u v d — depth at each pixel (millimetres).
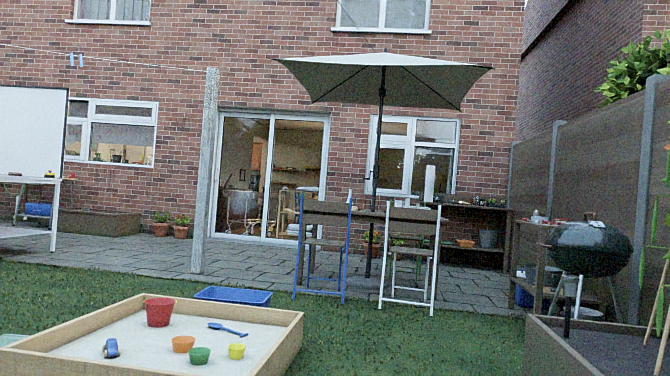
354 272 5116
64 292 3328
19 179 4328
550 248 2802
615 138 3344
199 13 7052
